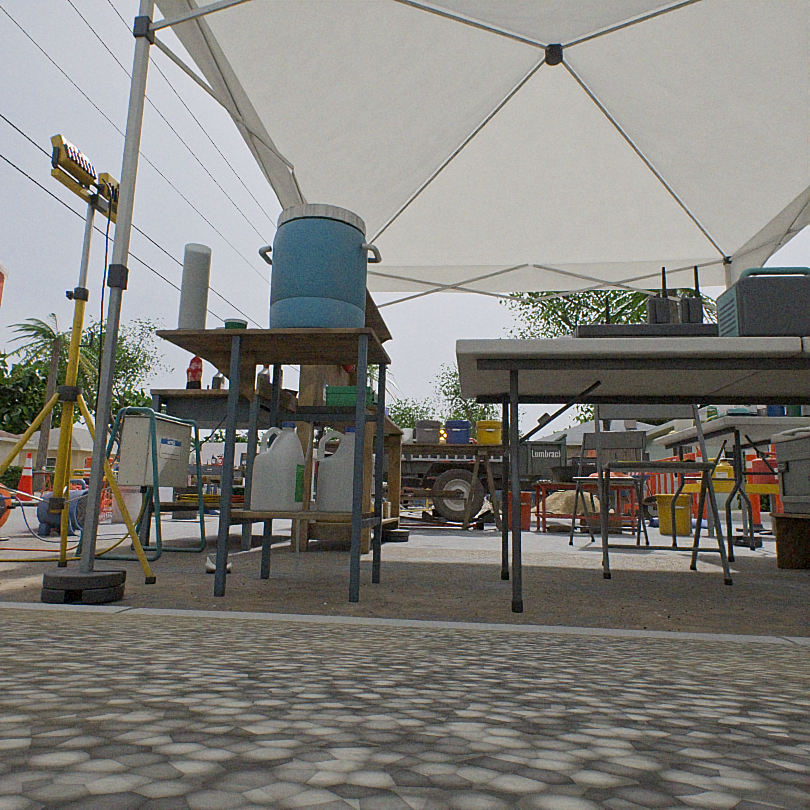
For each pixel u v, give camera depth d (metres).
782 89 2.924
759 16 2.653
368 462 3.139
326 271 1.890
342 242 1.927
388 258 4.829
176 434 2.879
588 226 4.370
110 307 1.727
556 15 2.775
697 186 3.934
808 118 3.028
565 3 2.629
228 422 1.788
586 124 3.726
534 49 3.318
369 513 1.972
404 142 3.556
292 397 3.789
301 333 1.797
